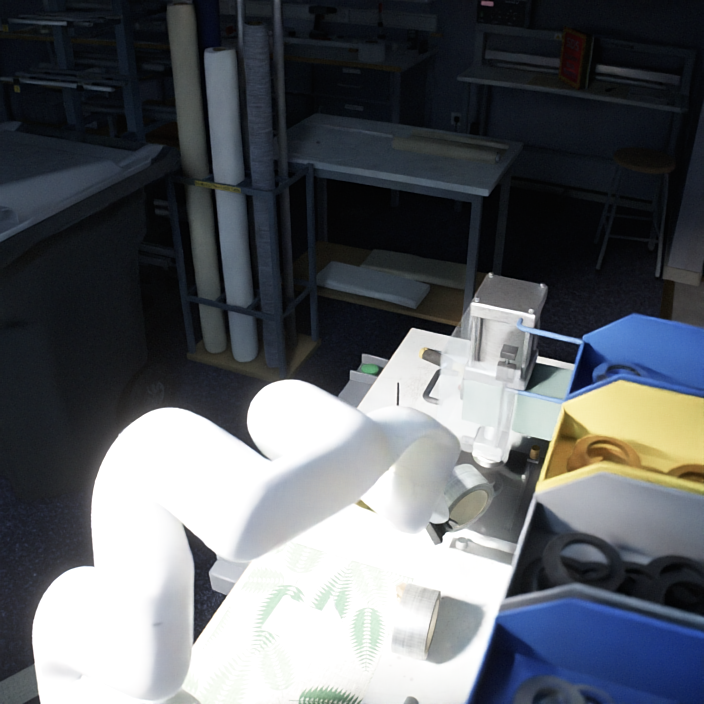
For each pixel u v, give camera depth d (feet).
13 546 7.325
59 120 17.884
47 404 7.250
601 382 2.316
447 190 9.088
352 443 2.085
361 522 4.280
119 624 1.957
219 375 10.080
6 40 17.553
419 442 2.951
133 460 2.010
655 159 12.260
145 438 2.035
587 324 11.521
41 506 7.836
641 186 15.354
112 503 1.952
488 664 1.689
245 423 9.240
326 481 2.008
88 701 2.185
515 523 4.302
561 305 11.996
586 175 15.676
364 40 13.939
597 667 1.633
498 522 4.306
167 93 18.410
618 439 2.271
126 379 8.260
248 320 9.886
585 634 1.589
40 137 8.040
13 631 6.458
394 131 10.557
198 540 7.573
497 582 3.929
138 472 2.006
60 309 6.962
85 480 8.009
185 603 2.040
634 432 2.312
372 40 13.958
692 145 12.094
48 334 6.892
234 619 3.655
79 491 8.071
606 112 14.857
